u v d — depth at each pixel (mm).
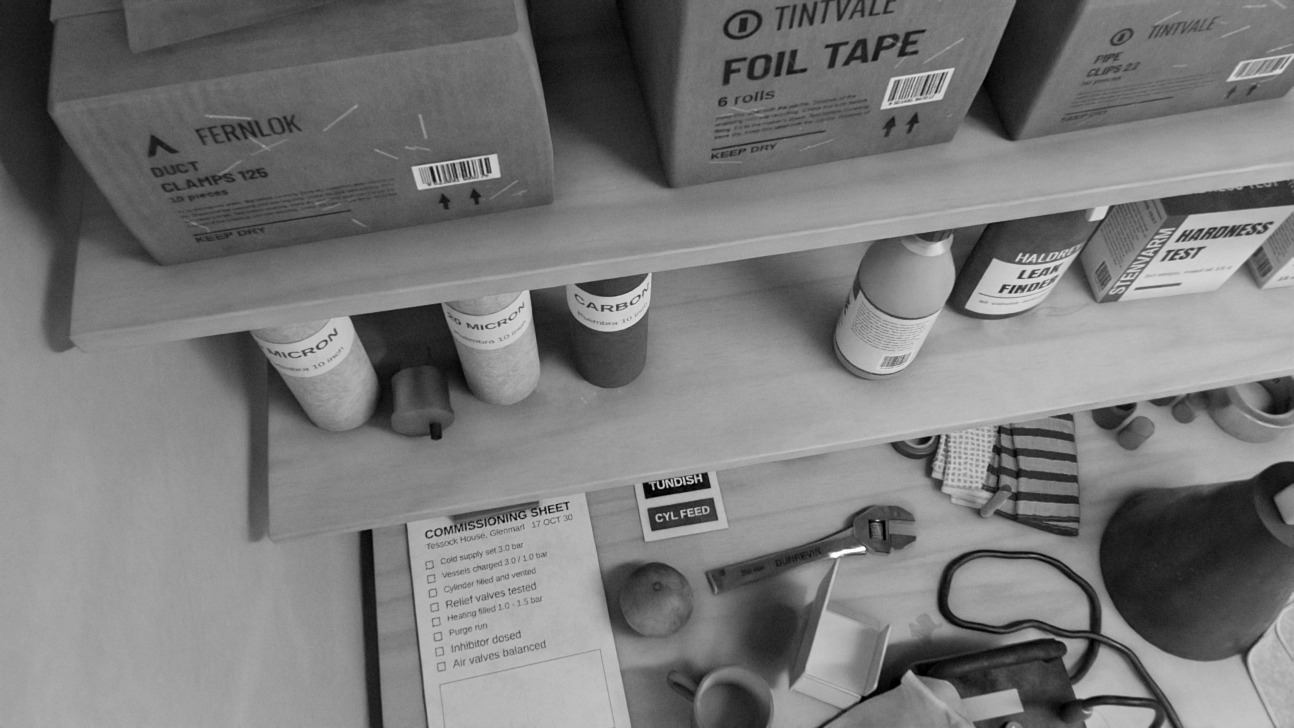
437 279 510
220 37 426
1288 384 1256
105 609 530
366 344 851
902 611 1150
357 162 470
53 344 518
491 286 517
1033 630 1143
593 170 545
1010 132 554
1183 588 1070
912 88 503
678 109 479
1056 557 1184
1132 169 551
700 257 529
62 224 549
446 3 440
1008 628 1133
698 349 855
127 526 573
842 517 1202
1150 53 511
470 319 700
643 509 1200
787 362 851
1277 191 784
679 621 1093
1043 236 759
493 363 760
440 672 1105
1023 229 758
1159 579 1093
